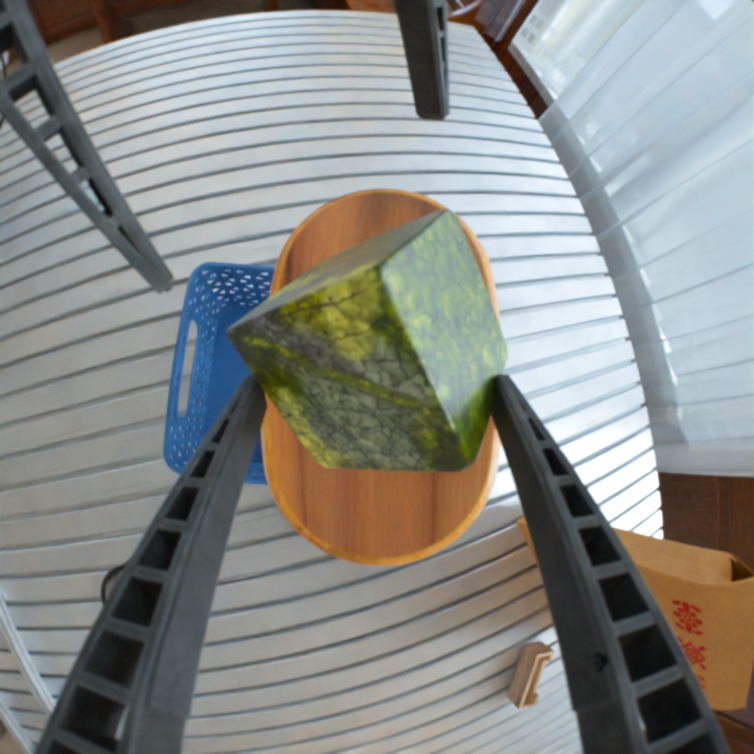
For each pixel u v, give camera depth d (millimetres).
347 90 520
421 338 75
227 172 456
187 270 418
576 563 56
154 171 422
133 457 374
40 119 380
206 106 453
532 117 608
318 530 142
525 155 575
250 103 470
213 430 87
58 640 300
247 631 372
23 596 297
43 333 360
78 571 340
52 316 366
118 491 363
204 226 430
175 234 419
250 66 481
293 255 157
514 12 654
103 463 363
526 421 89
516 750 413
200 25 475
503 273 517
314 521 143
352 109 507
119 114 418
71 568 329
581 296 550
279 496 144
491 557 453
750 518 720
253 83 483
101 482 359
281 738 349
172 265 414
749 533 718
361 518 143
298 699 367
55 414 363
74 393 364
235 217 453
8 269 352
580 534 63
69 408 370
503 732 415
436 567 435
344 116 501
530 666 408
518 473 87
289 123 483
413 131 525
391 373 79
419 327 75
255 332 92
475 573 445
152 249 64
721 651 172
